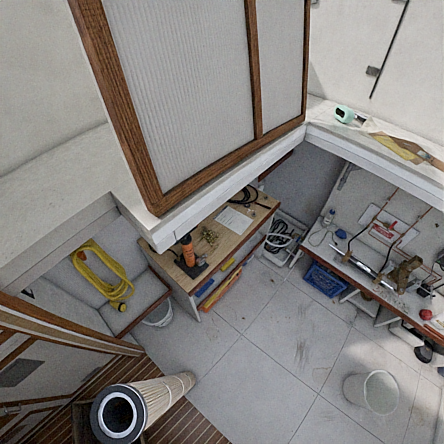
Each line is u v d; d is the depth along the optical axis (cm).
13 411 56.3
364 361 116.7
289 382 114.2
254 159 62.3
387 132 84.0
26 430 75.3
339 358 121.0
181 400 108.8
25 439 77.8
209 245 106.1
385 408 79.7
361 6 69.4
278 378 116.7
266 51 46.4
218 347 133.9
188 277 94.3
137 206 47.3
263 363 124.6
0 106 50.9
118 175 56.3
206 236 109.9
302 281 166.8
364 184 114.2
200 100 39.3
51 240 43.8
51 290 68.7
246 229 112.6
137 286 122.1
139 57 26.3
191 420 100.3
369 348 122.4
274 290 163.0
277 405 104.7
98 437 26.6
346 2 72.4
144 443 84.0
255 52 42.2
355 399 91.4
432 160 67.0
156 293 119.3
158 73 30.0
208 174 49.6
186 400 108.9
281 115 66.3
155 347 133.2
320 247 137.7
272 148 68.4
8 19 38.8
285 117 69.1
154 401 38.0
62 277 79.0
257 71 45.9
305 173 163.4
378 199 111.7
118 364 122.8
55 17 47.7
